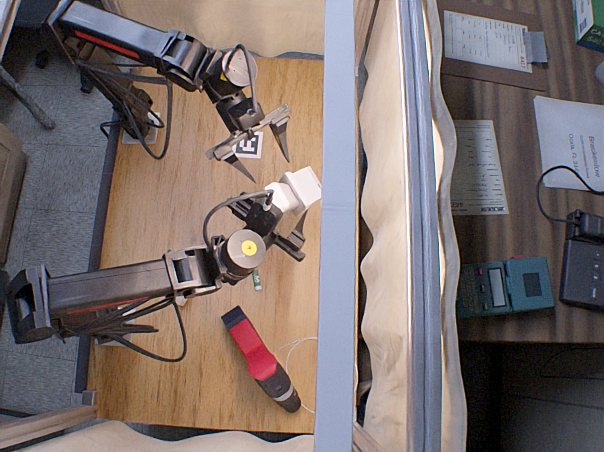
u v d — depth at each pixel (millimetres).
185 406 974
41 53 2002
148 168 1115
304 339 1012
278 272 1054
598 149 963
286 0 1011
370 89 1014
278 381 862
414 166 512
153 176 1109
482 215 921
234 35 1158
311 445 857
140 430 1673
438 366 456
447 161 544
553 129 973
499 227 915
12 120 2002
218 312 1029
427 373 461
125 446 824
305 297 1041
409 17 567
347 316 452
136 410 969
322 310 453
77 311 633
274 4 1014
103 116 2009
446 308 495
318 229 1082
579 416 1140
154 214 1085
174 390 982
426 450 440
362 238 1771
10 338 1748
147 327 793
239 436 905
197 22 1086
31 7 1618
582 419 1124
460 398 460
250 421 969
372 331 898
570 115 984
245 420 969
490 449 1651
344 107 511
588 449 1073
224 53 773
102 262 1053
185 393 981
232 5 1048
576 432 1141
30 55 2095
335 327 449
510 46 1029
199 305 1032
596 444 1044
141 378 987
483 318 867
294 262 1061
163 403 974
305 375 996
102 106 2022
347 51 531
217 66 712
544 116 980
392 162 781
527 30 1043
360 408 1656
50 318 618
